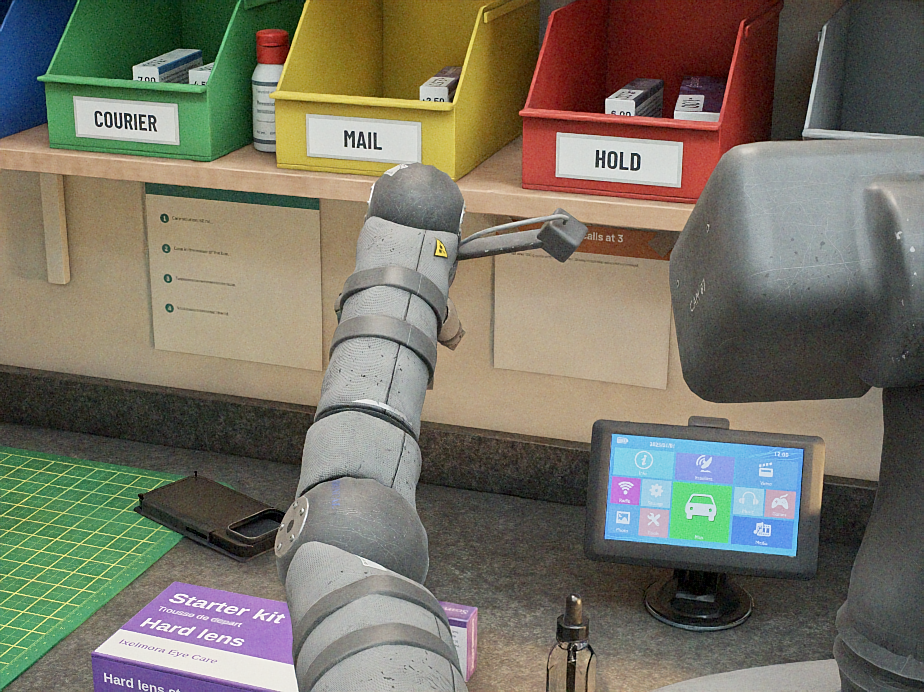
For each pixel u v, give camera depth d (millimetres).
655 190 1217
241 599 1267
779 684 659
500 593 1418
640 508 1332
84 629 1355
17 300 1748
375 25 1478
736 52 1214
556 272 1537
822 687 657
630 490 1334
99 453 1701
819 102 1218
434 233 1009
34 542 1500
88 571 1446
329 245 1607
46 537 1509
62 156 1356
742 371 588
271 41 1336
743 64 1244
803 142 569
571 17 1317
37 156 1363
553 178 1240
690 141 1196
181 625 1228
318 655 753
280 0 1420
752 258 548
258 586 1428
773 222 551
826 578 1448
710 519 1322
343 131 1281
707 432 1325
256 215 1621
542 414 1591
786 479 1312
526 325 1564
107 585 1422
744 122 1279
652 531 1330
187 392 1702
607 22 1427
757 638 1348
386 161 1279
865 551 615
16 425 1772
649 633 1354
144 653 1189
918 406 575
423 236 999
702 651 1327
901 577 586
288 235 1616
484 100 1319
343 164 1292
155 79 1414
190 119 1323
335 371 946
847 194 557
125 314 1710
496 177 1286
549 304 1550
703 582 1382
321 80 1373
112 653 1189
